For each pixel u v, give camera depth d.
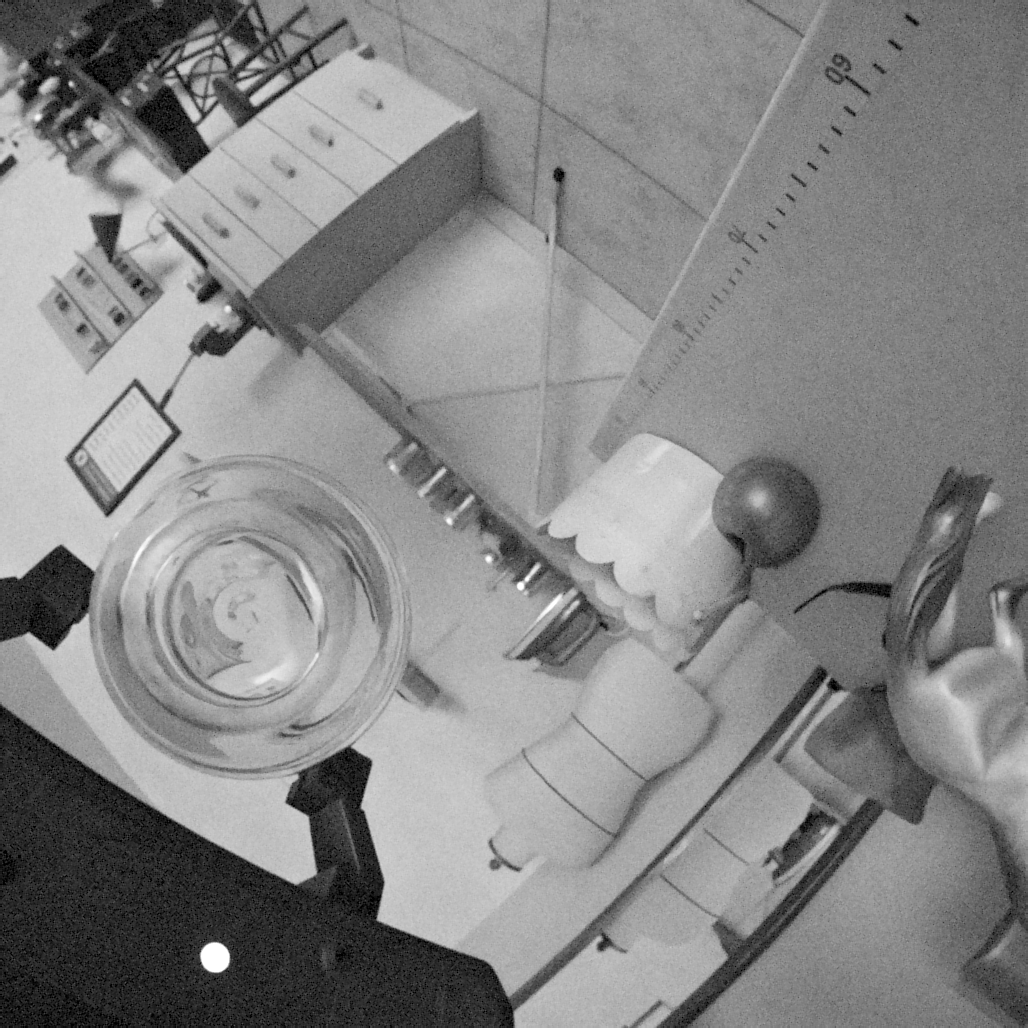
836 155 0.174
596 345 1.884
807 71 0.155
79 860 0.076
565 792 1.243
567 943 1.122
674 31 0.927
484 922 1.549
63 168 1.968
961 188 0.147
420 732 1.668
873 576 0.392
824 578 0.462
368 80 1.567
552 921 1.259
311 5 1.619
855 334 0.237
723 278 0.277
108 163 1.972
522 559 1.705
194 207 1.475
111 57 1.712
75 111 1.692
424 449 1.519
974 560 0.282
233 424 1.802
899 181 0.163
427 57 1.506
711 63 0.937
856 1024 0.474
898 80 0.135
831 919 0.644
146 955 0.073
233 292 1.445
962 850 0.555
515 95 1.412
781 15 0.755
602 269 1.860
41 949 0.061
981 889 0.488
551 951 1.140
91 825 0.081
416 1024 0.095
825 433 0.313
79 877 0.074
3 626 0.105
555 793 1.242
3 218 1.923
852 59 0.140
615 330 1.896
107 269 1.873
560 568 1.394
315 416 1.815
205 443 1.788
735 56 0.888
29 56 1.623
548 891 1.418
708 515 0.452
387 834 1.610
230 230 1.463
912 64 0.127
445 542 1.764
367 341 1.862
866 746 0.569
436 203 1.811
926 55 0.122
